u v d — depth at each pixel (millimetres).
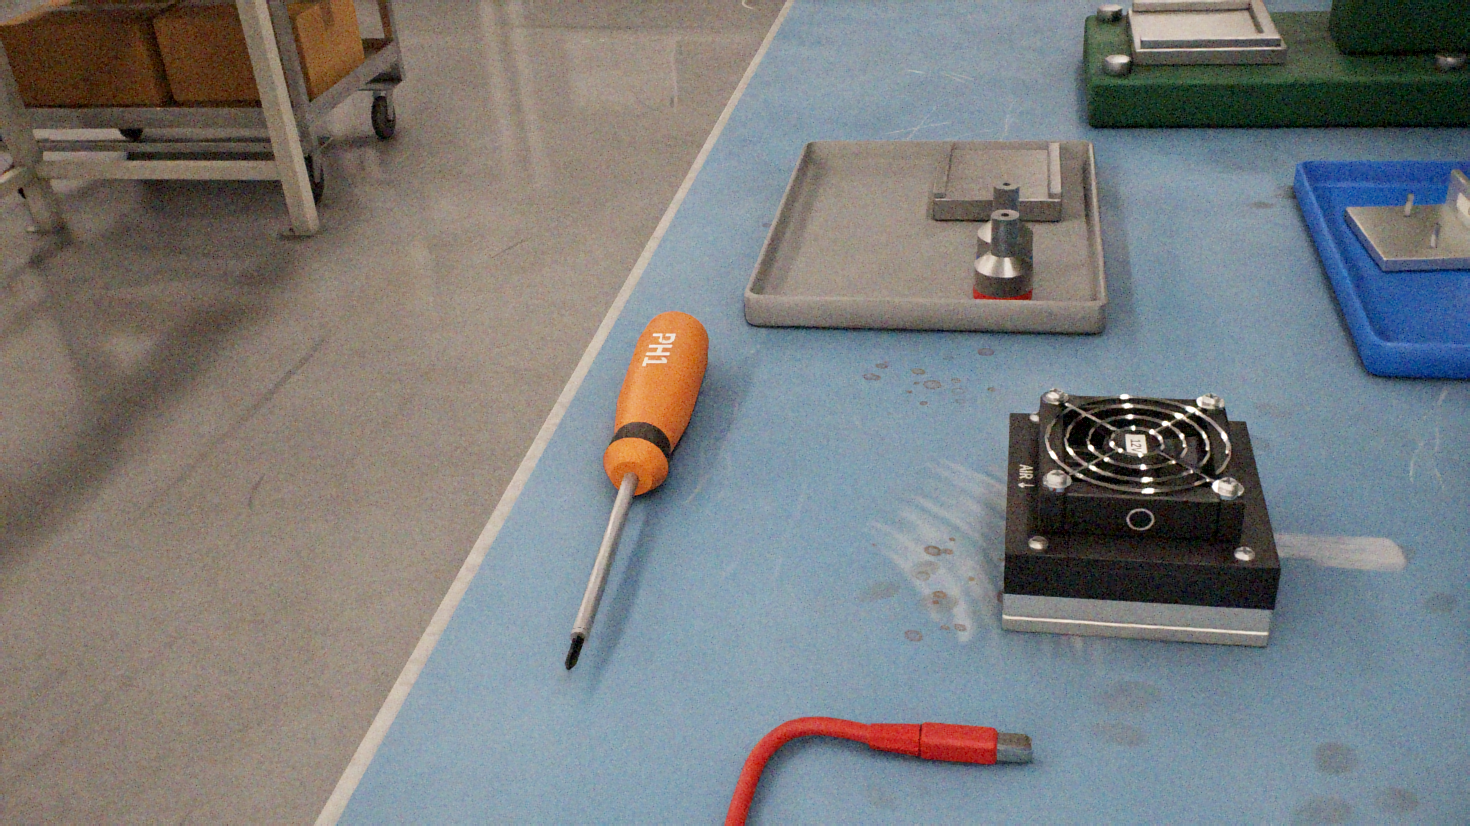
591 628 443
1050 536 427
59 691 1669
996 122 839
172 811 1486
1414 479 494
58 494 2053
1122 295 632
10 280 2754
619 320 646
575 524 506
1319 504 485
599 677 434
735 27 3964
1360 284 619
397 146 3284
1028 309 600
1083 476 425
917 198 739
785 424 556
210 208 3019
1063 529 428
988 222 649
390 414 2189
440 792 396
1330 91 781
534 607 466
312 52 2952
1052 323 601
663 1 4270
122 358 2424
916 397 567
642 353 561
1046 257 665
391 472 2042
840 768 393
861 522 495
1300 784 377
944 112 861
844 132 842
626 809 386
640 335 631
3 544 1949
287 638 1725
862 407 563
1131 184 742
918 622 446
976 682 420
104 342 2483
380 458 2077
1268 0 1022
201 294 2633
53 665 1712
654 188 2939
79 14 3035
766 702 419
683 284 674
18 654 1735
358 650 1696
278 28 2774
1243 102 793
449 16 4293
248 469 2077
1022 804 377
